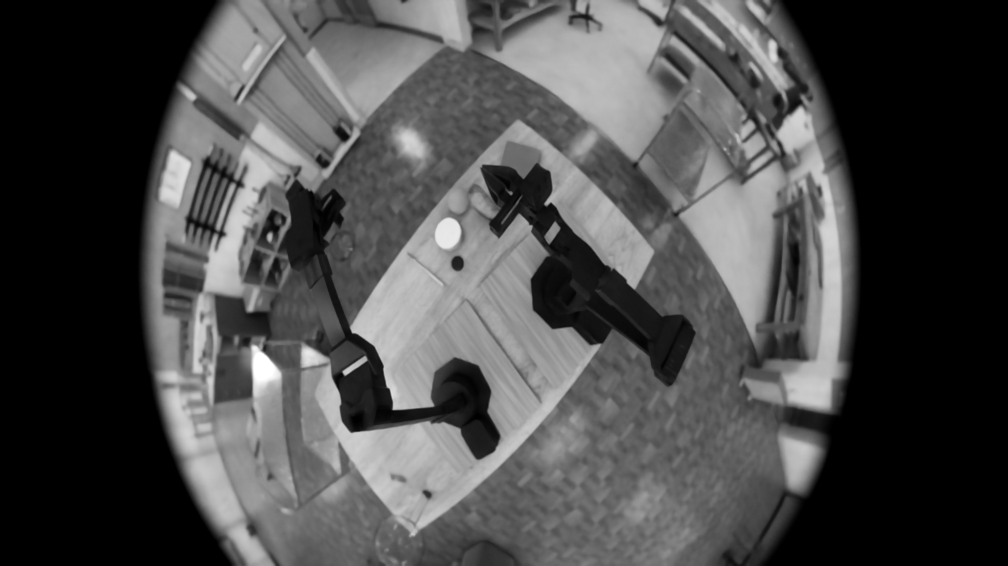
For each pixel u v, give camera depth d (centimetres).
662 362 27.6
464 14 154.1
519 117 167.9
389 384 66.9
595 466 118.5
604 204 70.9
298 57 79.8
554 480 119.8
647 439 117.0
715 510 81.9
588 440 123.0
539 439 126.7
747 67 71.1
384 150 176.0
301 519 113.9
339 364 25.8
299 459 131.6
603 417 124.9
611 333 134.2
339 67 230.7
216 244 78.6
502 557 102.4
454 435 61.1
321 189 179.4
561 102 168.1
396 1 168.0
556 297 55.5
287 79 83.3
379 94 194.6
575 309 50.0
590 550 101.4
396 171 169.8
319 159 154.7
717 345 120.4
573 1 187.6
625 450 117.9
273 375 72.7
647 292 135.8
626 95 166.2
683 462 106.7
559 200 72.4
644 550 91.1
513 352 65.7
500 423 60.8
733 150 71.2
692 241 137.6
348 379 26.2
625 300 32.5
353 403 24.5
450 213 75.0
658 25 195.3
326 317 26.3
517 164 73.8
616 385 127.8
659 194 146.7
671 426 115.7
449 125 172.7
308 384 121.3
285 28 54.3
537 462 123.7
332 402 67.1
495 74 180.7
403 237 158.2
